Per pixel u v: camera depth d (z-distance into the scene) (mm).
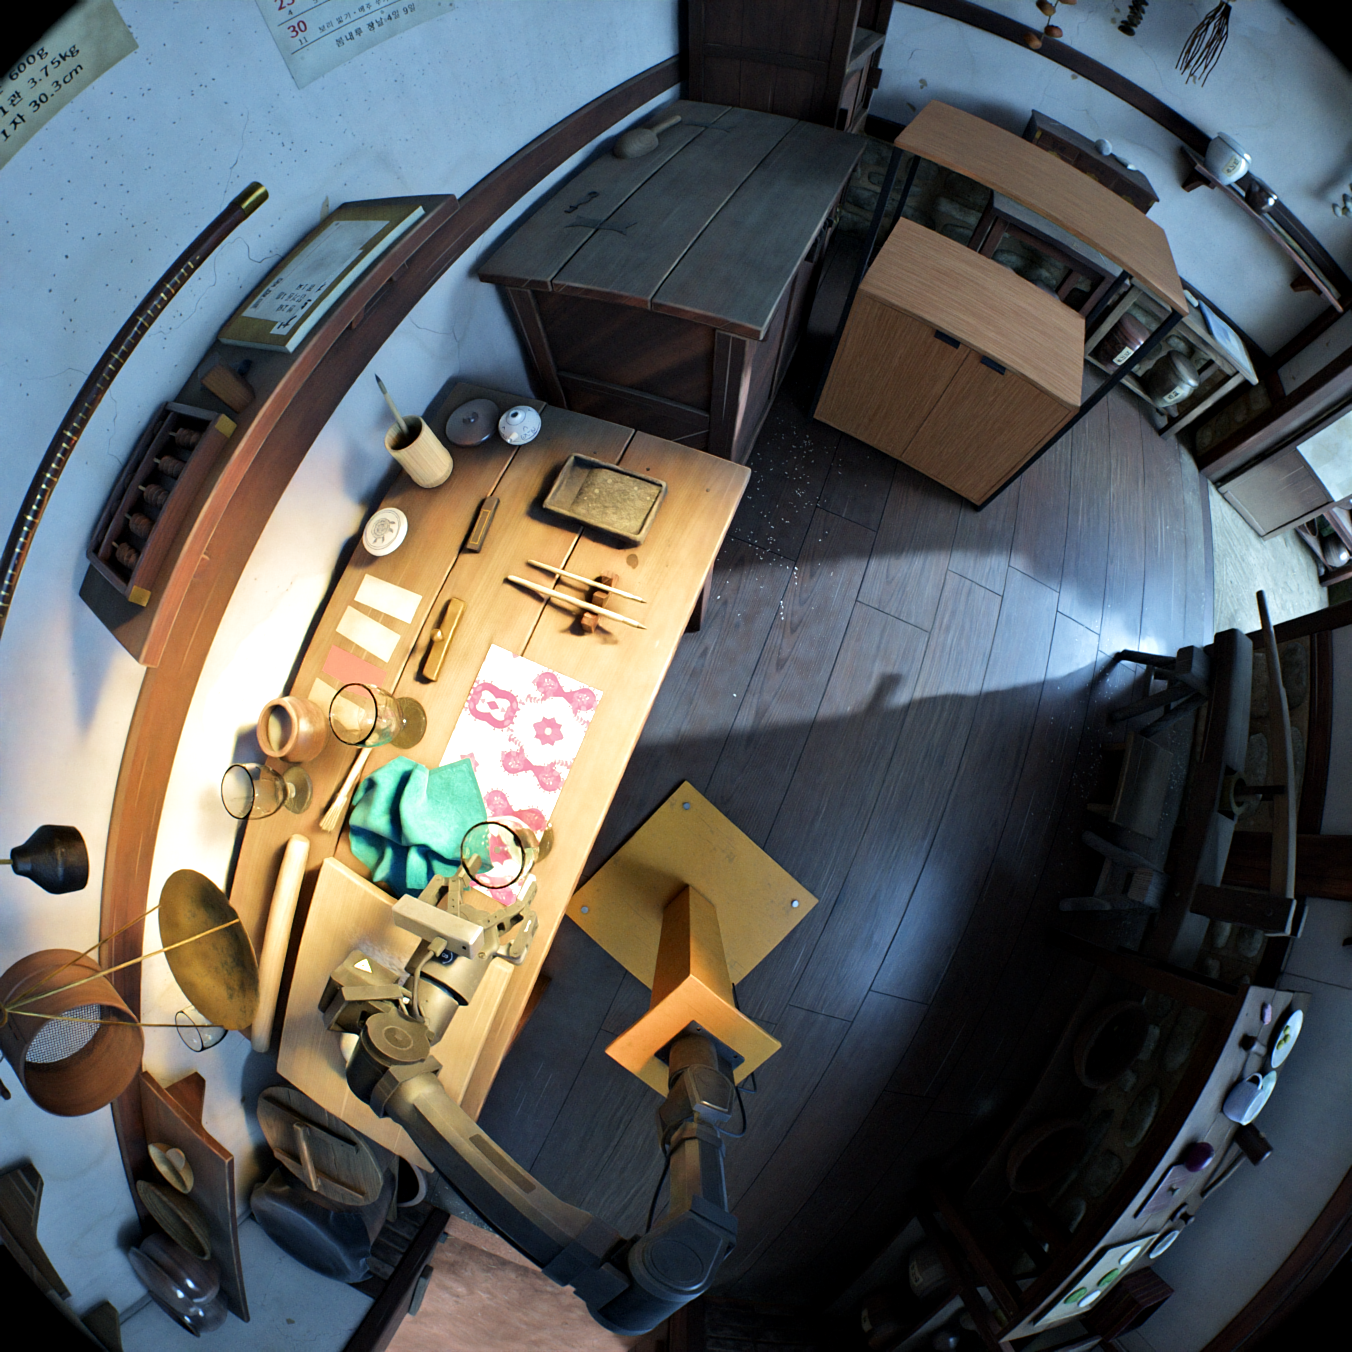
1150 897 898
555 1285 996
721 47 655
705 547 709
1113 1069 898
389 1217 890
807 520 1506
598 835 1348
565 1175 1130
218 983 342
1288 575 1478
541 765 655
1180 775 1330
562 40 459
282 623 666
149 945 465
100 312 204
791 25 551
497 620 694
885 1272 898
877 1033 1222
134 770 425
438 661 672
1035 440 1104
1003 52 658
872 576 1472
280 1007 582
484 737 662
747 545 1493
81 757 344
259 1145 732
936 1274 745
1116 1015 982
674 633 687
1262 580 1471
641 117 803
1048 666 1414
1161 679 1332
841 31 527
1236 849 969
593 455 739
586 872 1330
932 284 1001
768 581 1472
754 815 1353
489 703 671
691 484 727
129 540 310
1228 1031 476
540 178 676
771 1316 894
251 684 635
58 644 292
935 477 1484
